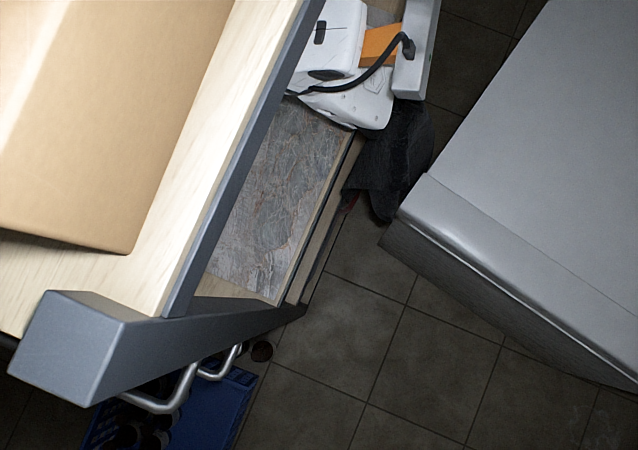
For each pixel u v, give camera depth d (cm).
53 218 18.5
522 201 88.0
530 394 168.6
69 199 19.1
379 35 49.6
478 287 124.7
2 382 169.7
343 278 173.5
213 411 168.0
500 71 90.9
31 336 21.9
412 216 88.3
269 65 27.9
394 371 169.7
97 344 21.9
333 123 83.7
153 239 26.4
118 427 164.5
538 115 89.8
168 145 25.9
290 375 169.7
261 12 27.9
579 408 168.0
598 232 87.3
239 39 27.7
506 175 88.5
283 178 82.6
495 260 86.9
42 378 21.7
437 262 129.7
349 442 167.0
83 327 21.9
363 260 174.3
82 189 19.7
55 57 15.7
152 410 46.2
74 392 21.6
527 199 88.0
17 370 21.7
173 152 27.0
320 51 49.6
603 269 86.5
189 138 27.1
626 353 84.9
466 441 166.9
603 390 168.7
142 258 26.3
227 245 81.3
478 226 87.6
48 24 15.2
